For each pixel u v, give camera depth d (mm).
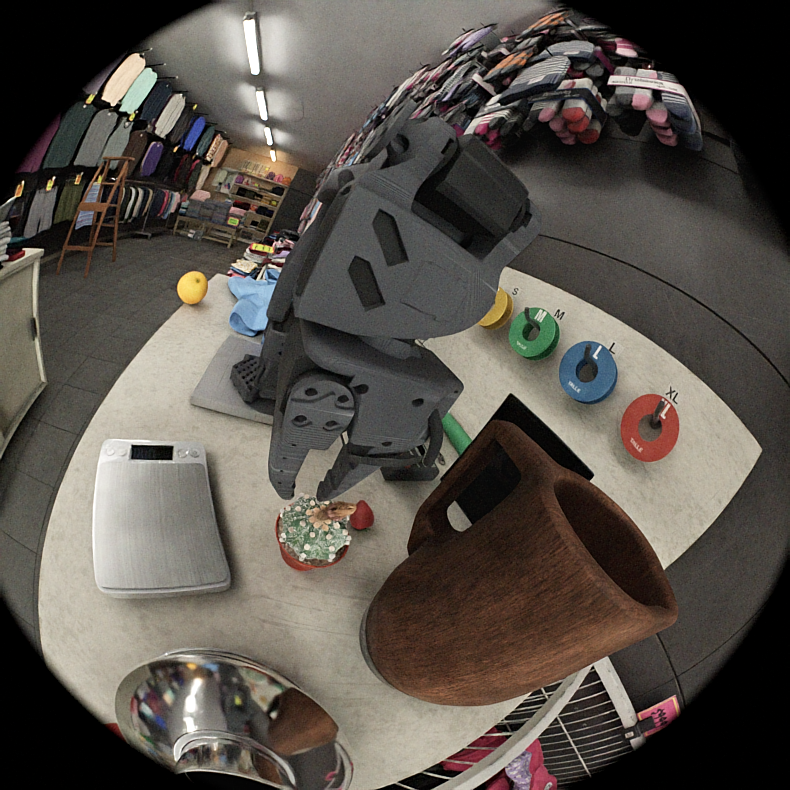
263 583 148
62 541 62
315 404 73
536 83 194
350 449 130
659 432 221
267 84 1336
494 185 60
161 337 297
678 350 213
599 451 295
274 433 99
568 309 371
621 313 298
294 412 72
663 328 235
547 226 427
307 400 73
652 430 231
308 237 186
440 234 64
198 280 384
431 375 90
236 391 282
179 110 1308
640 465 237
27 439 353
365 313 71
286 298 211
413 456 332
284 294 208
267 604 136
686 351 201
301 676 99
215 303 468
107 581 66
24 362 338
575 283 374
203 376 270
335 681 104
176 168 2598
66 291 1010
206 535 137
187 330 345
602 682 116
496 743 113
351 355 71
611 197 287
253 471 227
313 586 165
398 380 78
